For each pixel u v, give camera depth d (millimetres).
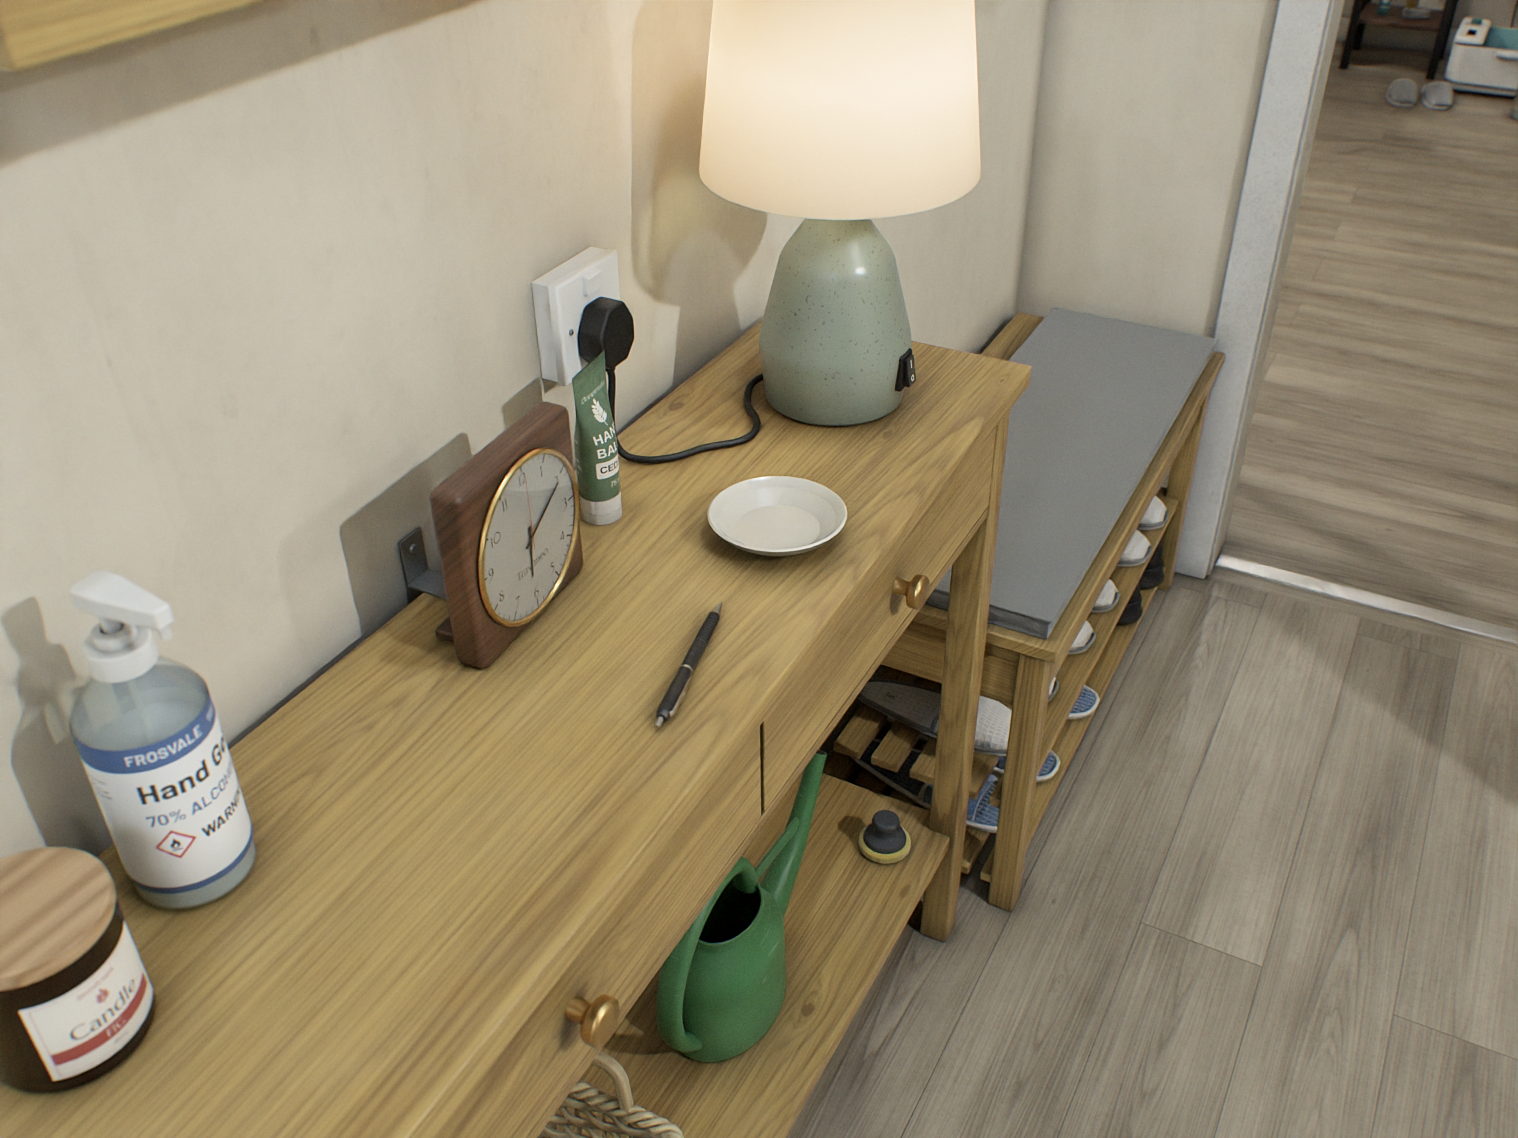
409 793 851
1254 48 1938
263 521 882
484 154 981
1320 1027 1643
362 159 875
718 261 1336
